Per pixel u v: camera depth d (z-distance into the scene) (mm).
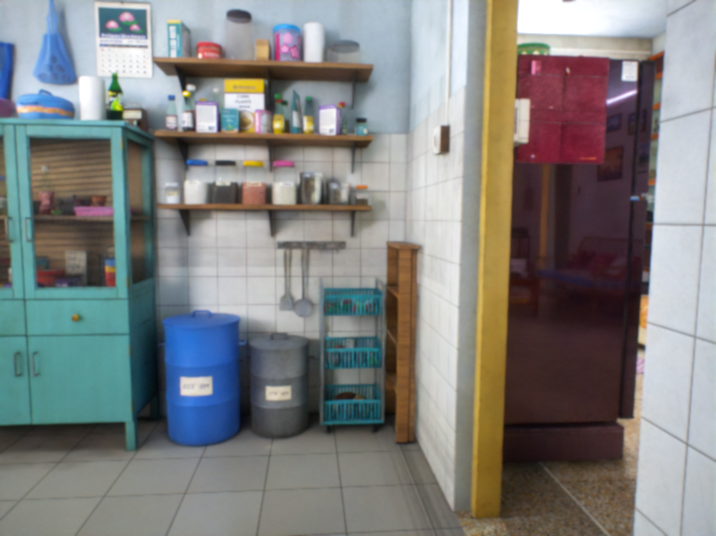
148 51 2551
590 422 2322
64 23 2513
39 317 2226
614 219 2188
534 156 2107
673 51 733
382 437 2502
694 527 695
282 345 2464
